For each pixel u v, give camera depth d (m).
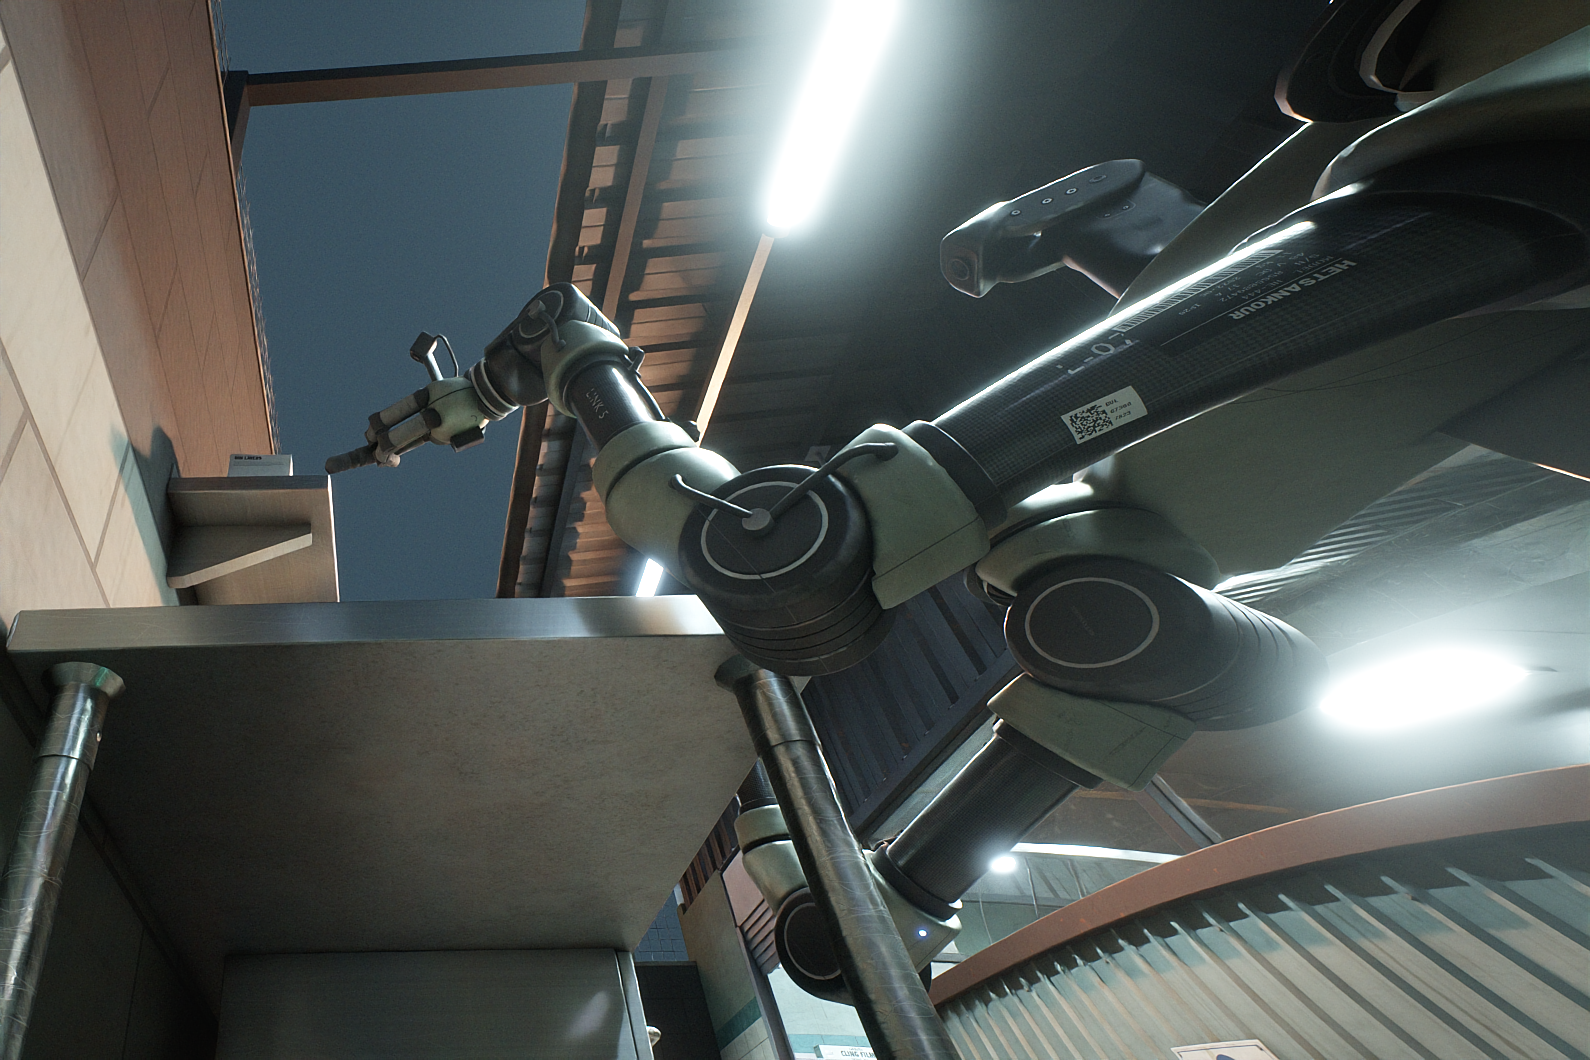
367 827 0.843
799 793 0.562
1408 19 0.522
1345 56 0.528
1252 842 2.235
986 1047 3.086
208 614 0.632
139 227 1.043
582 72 2.263
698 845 0.881
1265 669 0.700
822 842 0.538
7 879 0.530
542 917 1.034
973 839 0.776
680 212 2.730
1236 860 2.267
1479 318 0.653
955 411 0.486
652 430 0.608
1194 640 0.680
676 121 2.538
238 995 1.086
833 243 2.892
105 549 0.876
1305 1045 2.291
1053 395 0.457
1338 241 0.437
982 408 0.473
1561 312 0.656
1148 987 2.543
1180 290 0.456
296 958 1.114
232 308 1.727
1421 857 2.071
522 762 0.748
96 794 0.780
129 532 0.961
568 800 0.803
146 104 1.093
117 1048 0.889
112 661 0.624
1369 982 2.180
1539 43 0.515
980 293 0.828
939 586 3.207
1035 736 0.738
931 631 3.259
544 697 0.670
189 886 0.946
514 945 1.109
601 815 0.827
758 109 2.528
